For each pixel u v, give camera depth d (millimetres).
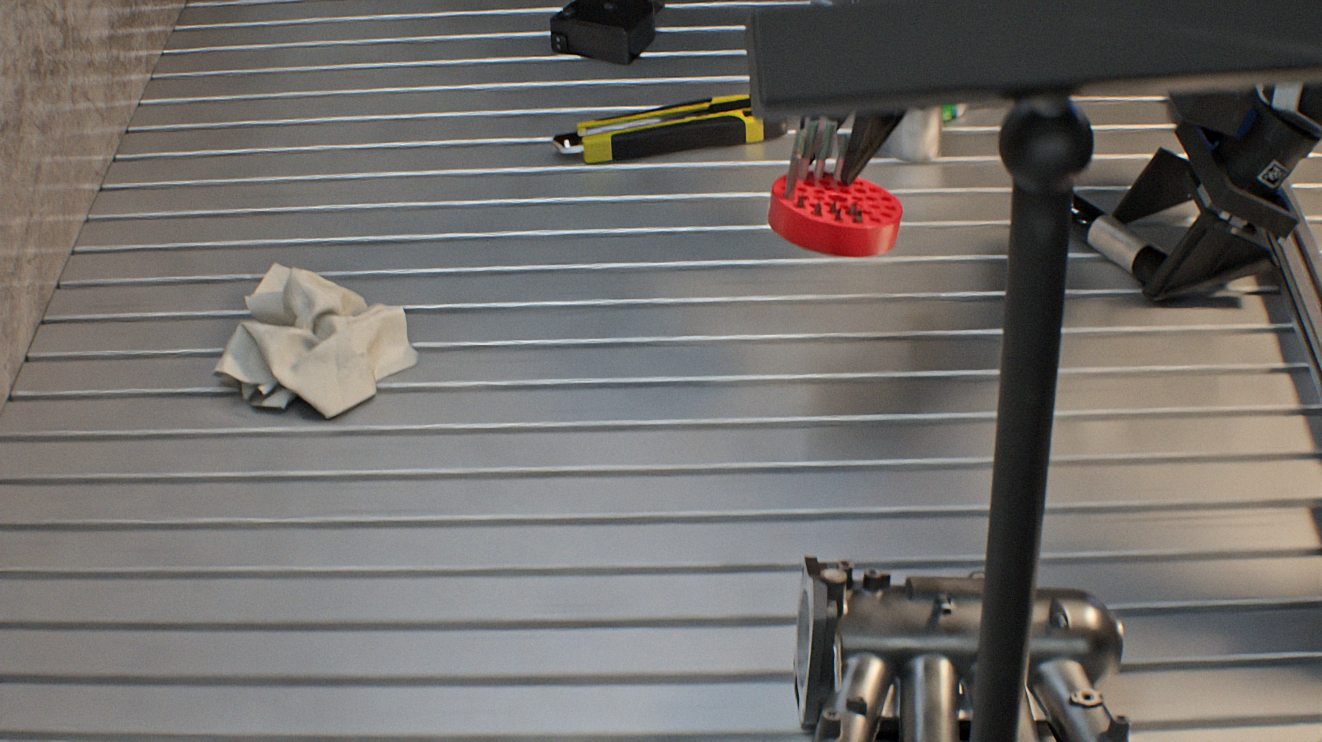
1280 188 1440
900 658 1108
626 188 1612
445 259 1546
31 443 1392
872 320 1454
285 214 1621
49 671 1211
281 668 1205
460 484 1334
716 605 1231
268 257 1562
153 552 1294
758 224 1561
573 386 1419
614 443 1359
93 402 1426
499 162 1654
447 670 1198
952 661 1109
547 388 1421
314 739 1165
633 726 1155
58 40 1555
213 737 1168
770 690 1172
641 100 1723
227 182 1659
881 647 1106
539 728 1157
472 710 1171
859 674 1099
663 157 1647
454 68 1787
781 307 1473
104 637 1233
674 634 1213
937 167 1614
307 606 1248
